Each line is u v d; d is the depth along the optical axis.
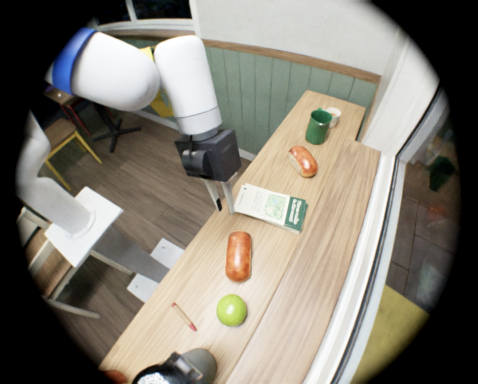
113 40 0.187
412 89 0.364
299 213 0.587
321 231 0.395
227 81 1.322
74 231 0.563
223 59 1.208
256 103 1.330
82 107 2.645
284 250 0.552
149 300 0.494
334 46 0.840
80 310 1.008
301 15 0.813
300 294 0.333
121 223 1.533
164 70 0.263
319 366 0.258
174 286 0.512
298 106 0.929
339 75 0.921
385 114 0.437
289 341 0.294
